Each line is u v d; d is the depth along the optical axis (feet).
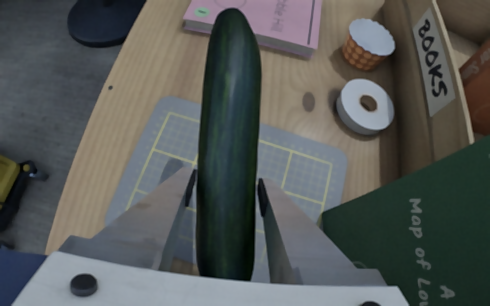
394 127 1.198
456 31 1.461
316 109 1.185
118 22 4.084
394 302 0.210
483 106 1.017
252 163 0.553
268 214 0.471
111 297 0.179
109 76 1.151
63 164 3.420
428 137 0.958
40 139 3.504
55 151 3.469
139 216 0.357
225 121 0.528
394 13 1.329
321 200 1.037
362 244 0.739
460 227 0.424
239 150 0.534
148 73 1.172
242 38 0.569
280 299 0.205
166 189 0.456
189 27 1.278
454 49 1.415
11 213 2.958
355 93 1.160
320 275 0.275
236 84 0.543
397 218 0.605
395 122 1.208
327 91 1.225
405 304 0.208
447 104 0.865
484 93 0.945
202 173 0.531
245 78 0.554
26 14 4.312
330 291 0.219
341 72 1.274
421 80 1.052
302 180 1.058
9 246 2.921
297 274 0.276
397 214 0.606
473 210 0.399
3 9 4.344
